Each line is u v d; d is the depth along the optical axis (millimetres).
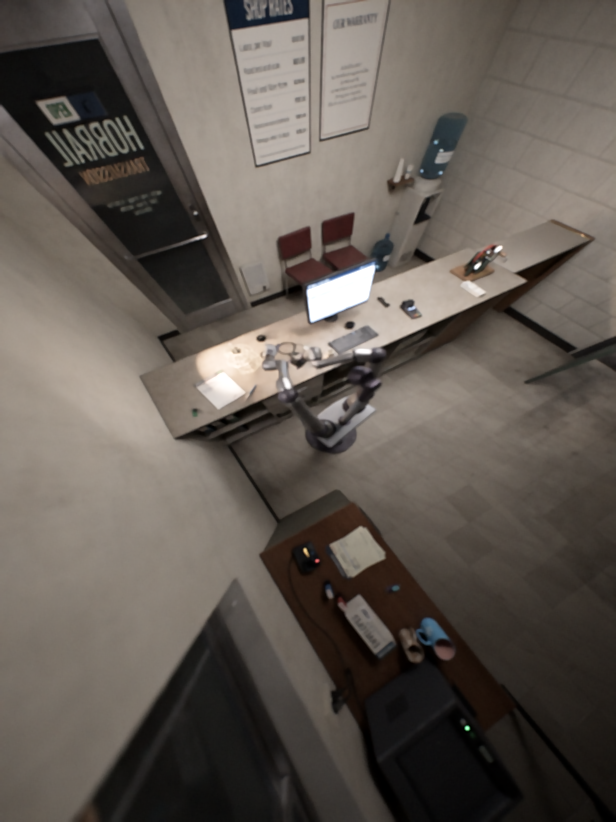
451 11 1383
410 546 1780
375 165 1991
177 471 1050
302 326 1530
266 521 1602
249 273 2361
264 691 744
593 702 1421
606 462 1998
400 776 742
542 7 1428
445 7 1357
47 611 394
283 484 1991
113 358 1270
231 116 1357
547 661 1500
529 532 1799
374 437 2141
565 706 1417
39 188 1268
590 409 2199
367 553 1157
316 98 1453
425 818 707
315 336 1493
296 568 1140
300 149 1646
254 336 1506
